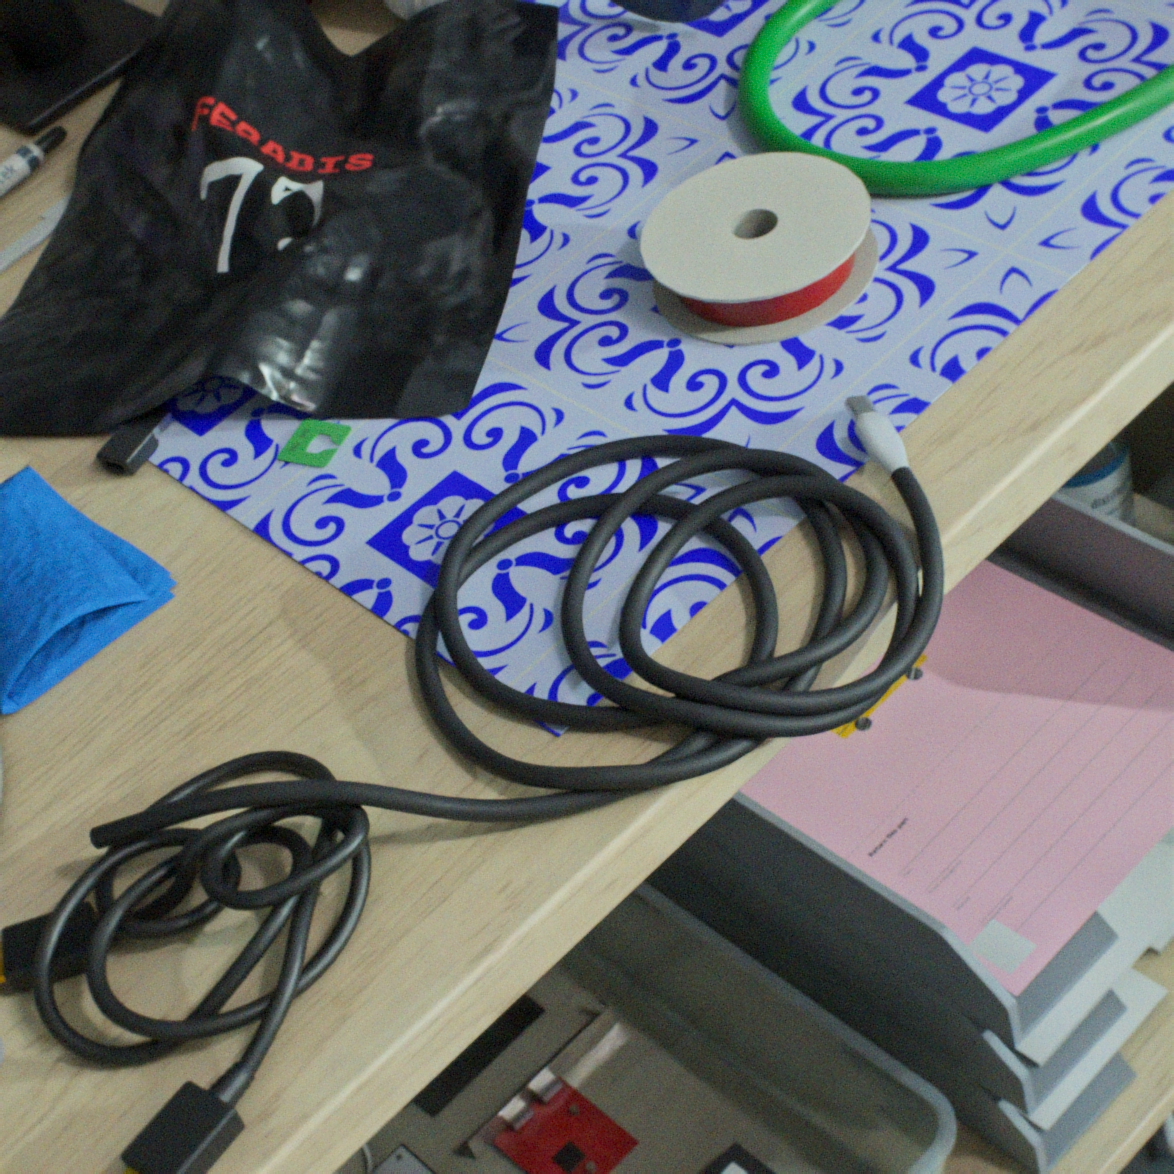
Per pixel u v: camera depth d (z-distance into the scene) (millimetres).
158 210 940
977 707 1188
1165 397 1463
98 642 781
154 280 922
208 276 913
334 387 840
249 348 834
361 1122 639
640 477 773
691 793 683
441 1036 648
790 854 1100
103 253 943
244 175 908
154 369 877
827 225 807
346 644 753
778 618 709
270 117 949
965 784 1155
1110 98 855
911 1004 1112
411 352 846
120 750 745
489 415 815
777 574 727
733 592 726
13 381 886
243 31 952
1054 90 867
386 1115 646
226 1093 629
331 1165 638
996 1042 1072
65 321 912
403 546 778
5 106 1040
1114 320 771
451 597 739
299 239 870
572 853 669
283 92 958
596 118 929
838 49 921
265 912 682
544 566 754
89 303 915
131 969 679
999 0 917
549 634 732
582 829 674
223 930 681
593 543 743
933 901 1111
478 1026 658
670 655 714
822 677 705
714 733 680
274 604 775
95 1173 632
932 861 1128
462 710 720
